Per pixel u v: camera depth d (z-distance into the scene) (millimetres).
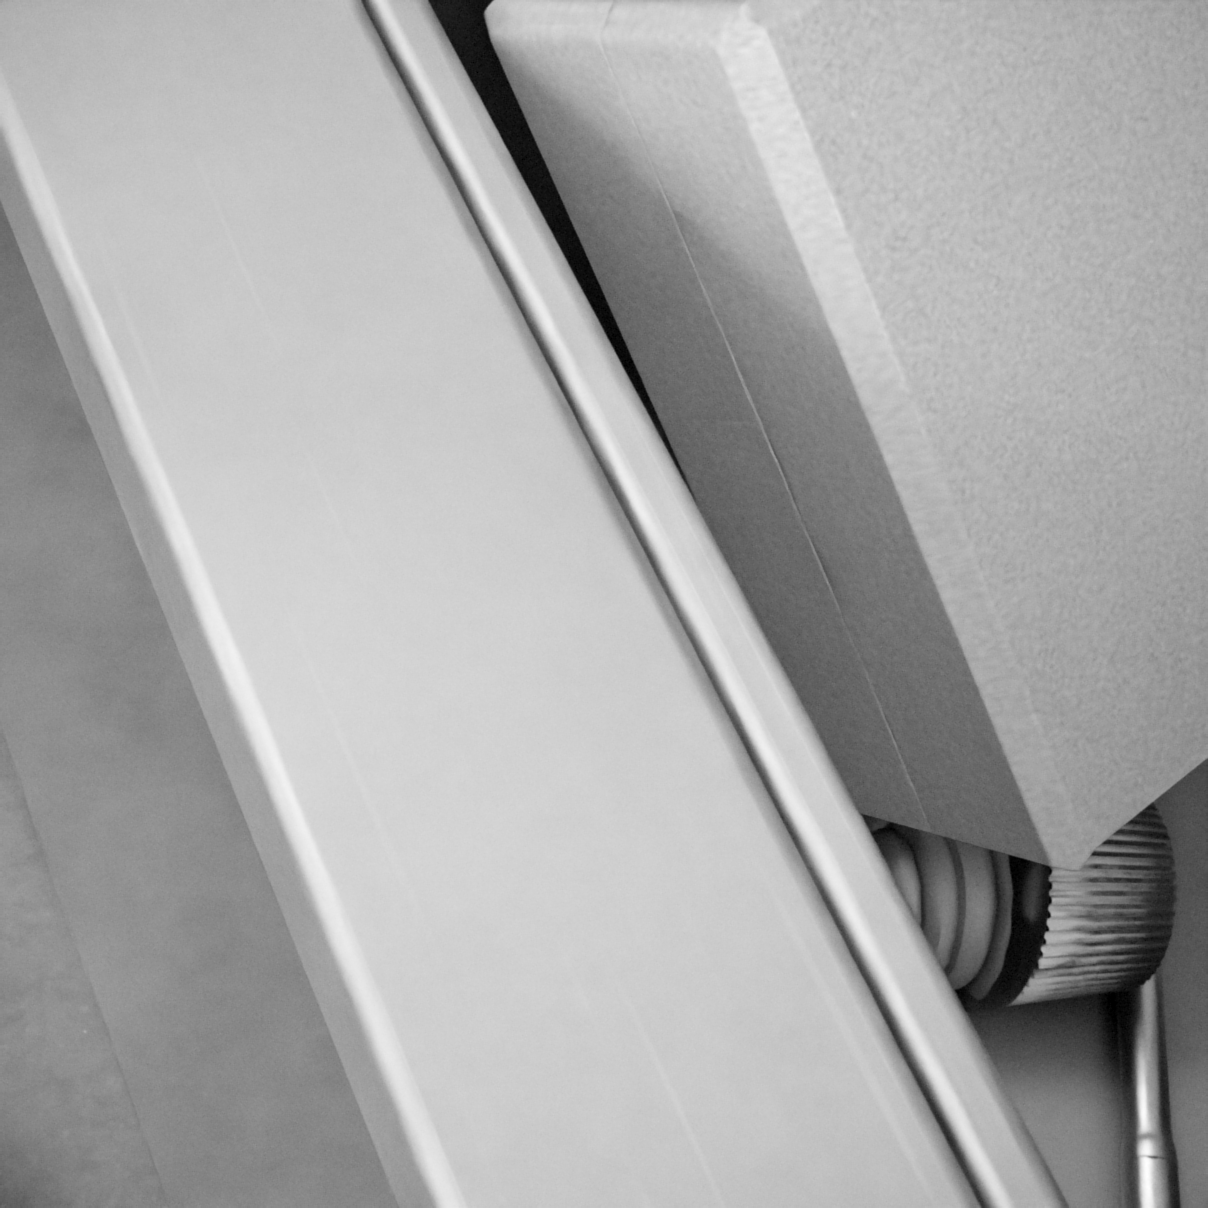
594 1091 473
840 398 629
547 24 615
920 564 648
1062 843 686
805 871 499
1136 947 730
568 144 632
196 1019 1310
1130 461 670
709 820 503
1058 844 686
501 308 568
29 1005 1442
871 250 610
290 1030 1309
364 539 534
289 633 522
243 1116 1284
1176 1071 755
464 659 520
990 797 687
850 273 609
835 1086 475
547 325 569
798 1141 469
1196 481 685
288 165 587
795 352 629
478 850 498
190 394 552
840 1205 463
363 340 561
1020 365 643
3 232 1573
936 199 618
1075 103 637
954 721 677
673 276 638
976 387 636
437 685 517
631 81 606
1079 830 685
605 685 518
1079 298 650
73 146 587
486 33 724
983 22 616
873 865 502
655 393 669
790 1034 480
